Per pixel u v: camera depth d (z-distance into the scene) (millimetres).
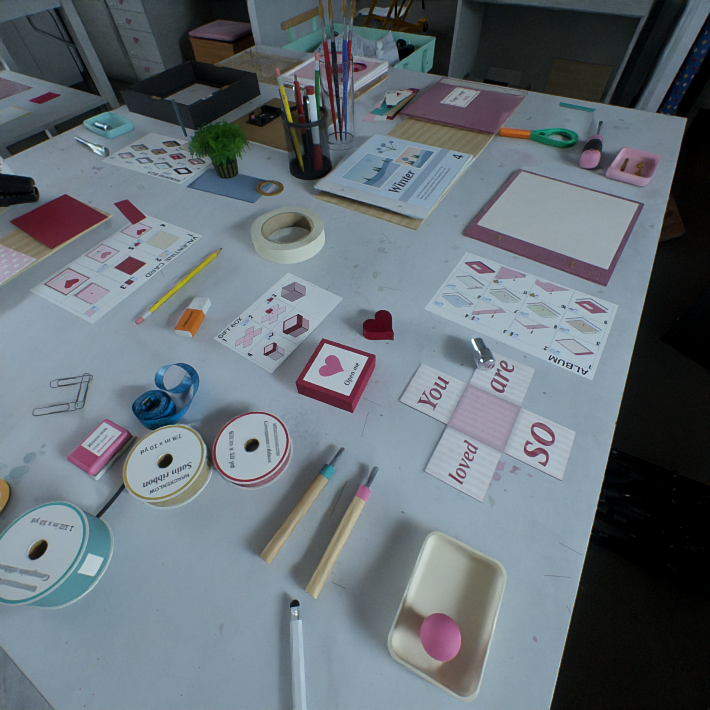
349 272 568
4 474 398
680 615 963
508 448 397
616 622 958
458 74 2176
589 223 614
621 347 472
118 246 620
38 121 1645
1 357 491
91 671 301
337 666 298
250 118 853
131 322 521
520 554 340
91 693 293
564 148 767
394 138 770
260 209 672
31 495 385
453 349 477
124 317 527
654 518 1026
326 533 355
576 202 649
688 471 1175
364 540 351
